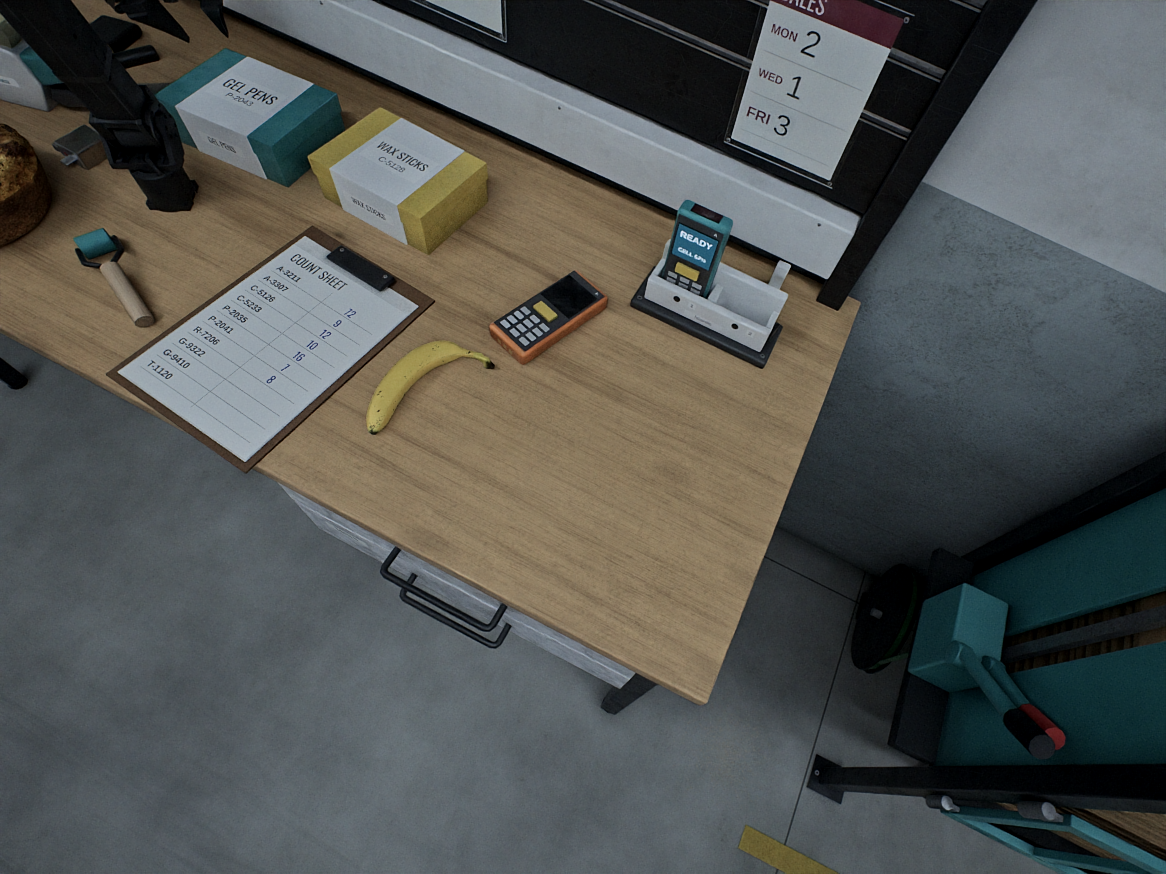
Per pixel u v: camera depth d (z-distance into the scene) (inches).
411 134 36.18
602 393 33.29
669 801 55.54
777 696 61.49
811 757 59.27
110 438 62.67
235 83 35.85
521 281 36.02
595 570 28.66
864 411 48.81
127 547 58.06
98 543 57.80
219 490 62.03
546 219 38.70
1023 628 41.82
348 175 33.84
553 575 28.23
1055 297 34.47
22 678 51.74
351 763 52.91
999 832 40.94
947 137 28.10
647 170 36.10
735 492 31.77
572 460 31.13
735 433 33.46
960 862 56.94
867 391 46.91
